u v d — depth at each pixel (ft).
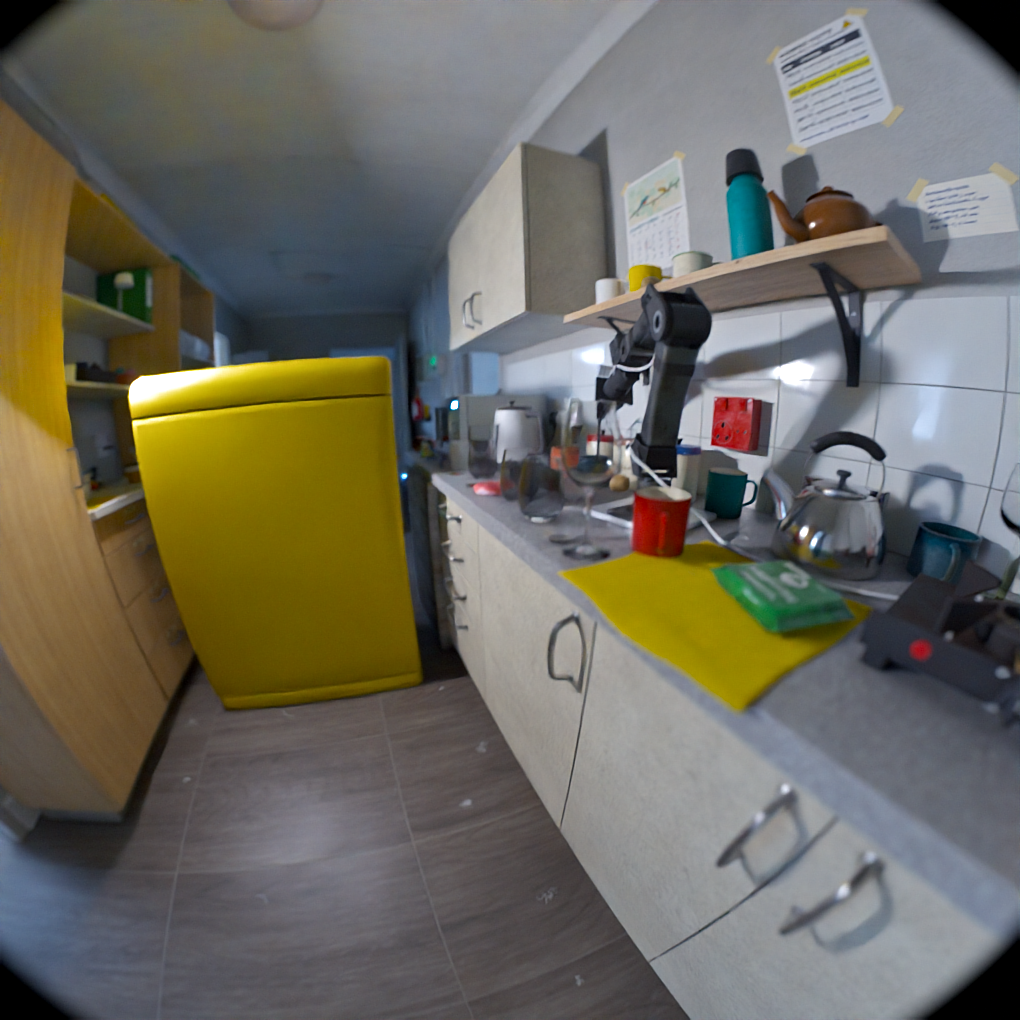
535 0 1.739
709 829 0.956
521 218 2.988
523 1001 1.156
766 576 1.173
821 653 0.875
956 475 1.159
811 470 1.966
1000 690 0.409
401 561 4.048
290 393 3.233
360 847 2.337
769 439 2.224
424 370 11.283
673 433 2.047
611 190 3.045
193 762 2.883
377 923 1.689
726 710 0.809
